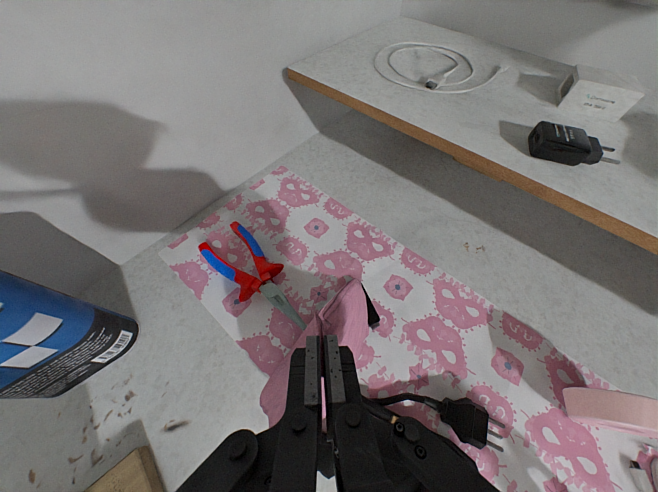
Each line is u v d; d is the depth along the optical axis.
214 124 0.317
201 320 0.288
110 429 0.231
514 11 0.384
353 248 0.345
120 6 0.198
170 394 0.247
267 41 0.310
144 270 0.320
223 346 0.273
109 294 0.302
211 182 0.363
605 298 0.316
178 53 0.245
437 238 0.360
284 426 0.079
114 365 0.260
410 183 0.421
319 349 0.111
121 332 0.252
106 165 0.251
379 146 0.474
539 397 0.253
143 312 0.291
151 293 0.304
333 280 0.317
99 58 0.205
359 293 0.169
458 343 0.280
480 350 0.277
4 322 0.162
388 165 0.445
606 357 0.277
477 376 0.261
